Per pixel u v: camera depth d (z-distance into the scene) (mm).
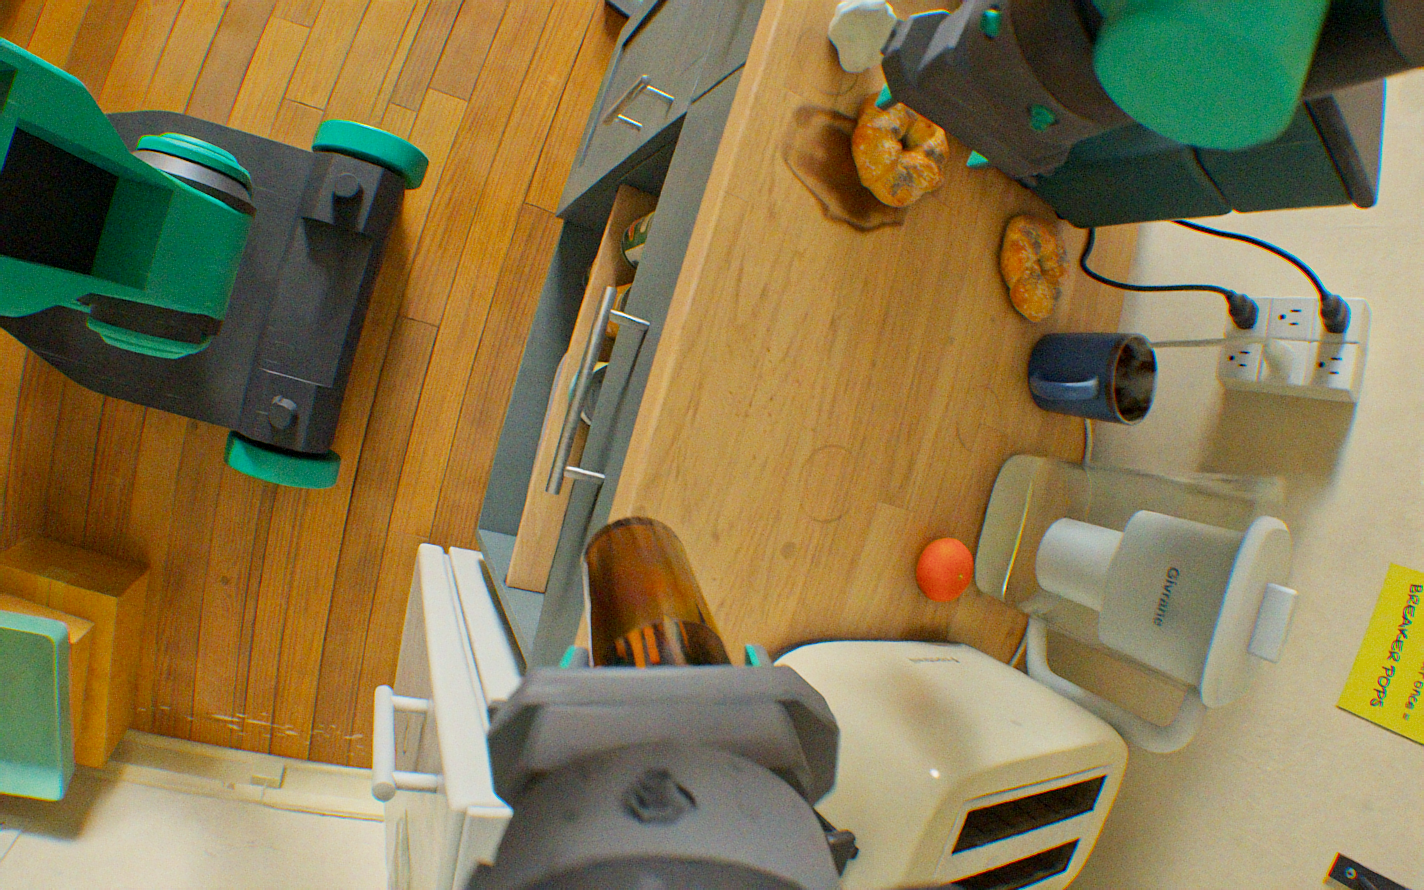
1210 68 146
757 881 107
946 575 519
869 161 441
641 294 567
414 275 1149
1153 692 551
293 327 914
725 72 524
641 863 108
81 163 360
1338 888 355
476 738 599
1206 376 570
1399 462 395
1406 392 396
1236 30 129
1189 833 476
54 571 839
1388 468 402
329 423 970
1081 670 628
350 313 947
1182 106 169
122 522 987
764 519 478
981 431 557
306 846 1002
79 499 946
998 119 307
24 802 774
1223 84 148
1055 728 404
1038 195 531
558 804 133
